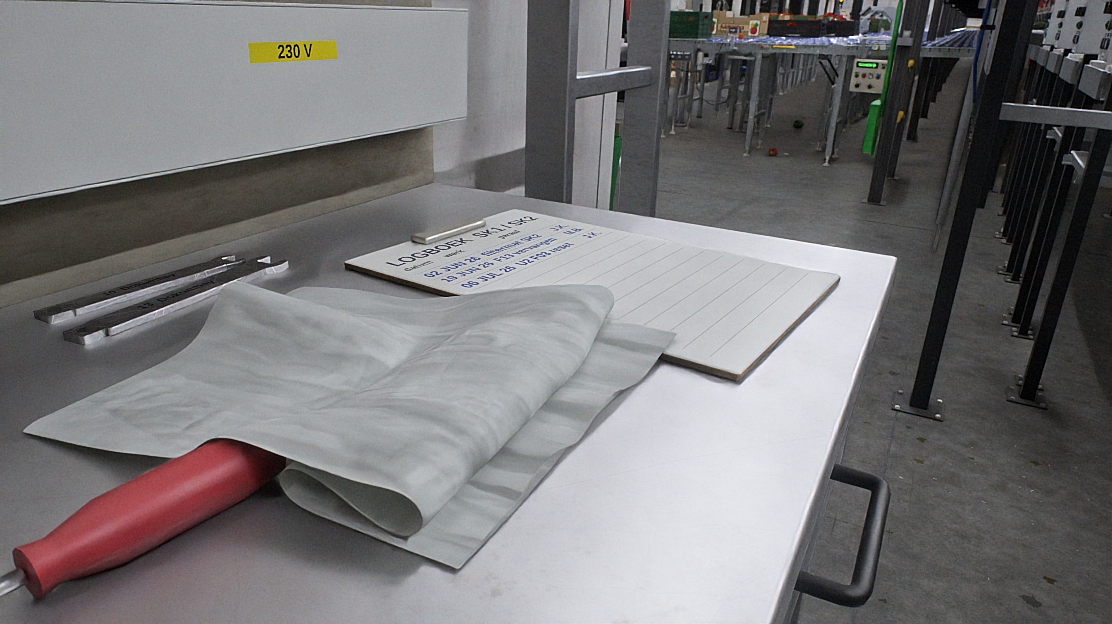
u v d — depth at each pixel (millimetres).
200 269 558
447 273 570
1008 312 3204
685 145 6854
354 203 770
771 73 6629
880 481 535
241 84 551
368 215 734
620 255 630
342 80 640
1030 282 3020
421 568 282
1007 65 2005
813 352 480
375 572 279
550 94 972
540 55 962
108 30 459
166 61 496
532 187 1024
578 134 1374
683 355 452
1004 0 1832
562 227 702
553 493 329
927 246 4108
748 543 304
